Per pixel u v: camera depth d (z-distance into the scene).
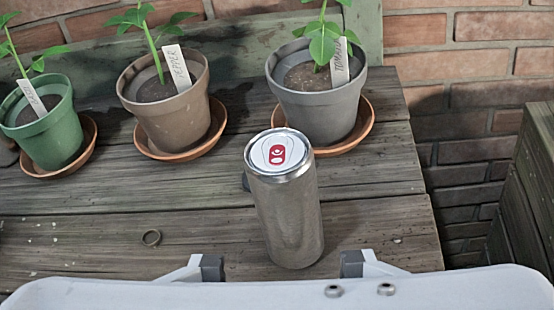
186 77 0.539
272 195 0.385
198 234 0.520
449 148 0.913
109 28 0.739
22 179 0.625
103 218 0.554
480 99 0.825
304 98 0.510
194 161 0.603
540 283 0.149
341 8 0.655
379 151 0.572
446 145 0.907
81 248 0.524
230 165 0.590
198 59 0.601
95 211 0.565
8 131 0.547
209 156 0.606
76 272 0.500
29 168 0.620
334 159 0.573
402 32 0.736
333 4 0.706
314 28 0.467
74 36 0.749
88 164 0.628
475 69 0.776
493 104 0.832
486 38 0.733
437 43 0.746
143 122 0.570
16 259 0.521
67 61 0.701
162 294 0.160
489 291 0.150
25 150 0.588
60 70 0.713
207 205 0.549
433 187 1.005
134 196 0.574
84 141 0.649
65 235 0.541
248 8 0.715
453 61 0.768
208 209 0.552
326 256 0.478
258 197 0.398
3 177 0.635
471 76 0.787
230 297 0.159
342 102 0.526
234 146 0.613
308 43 0.588
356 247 0.481
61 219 0.561
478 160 0.944
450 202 1.028
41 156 0.592
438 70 0.782
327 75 0.560
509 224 0.774
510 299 0.142
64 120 0.582
